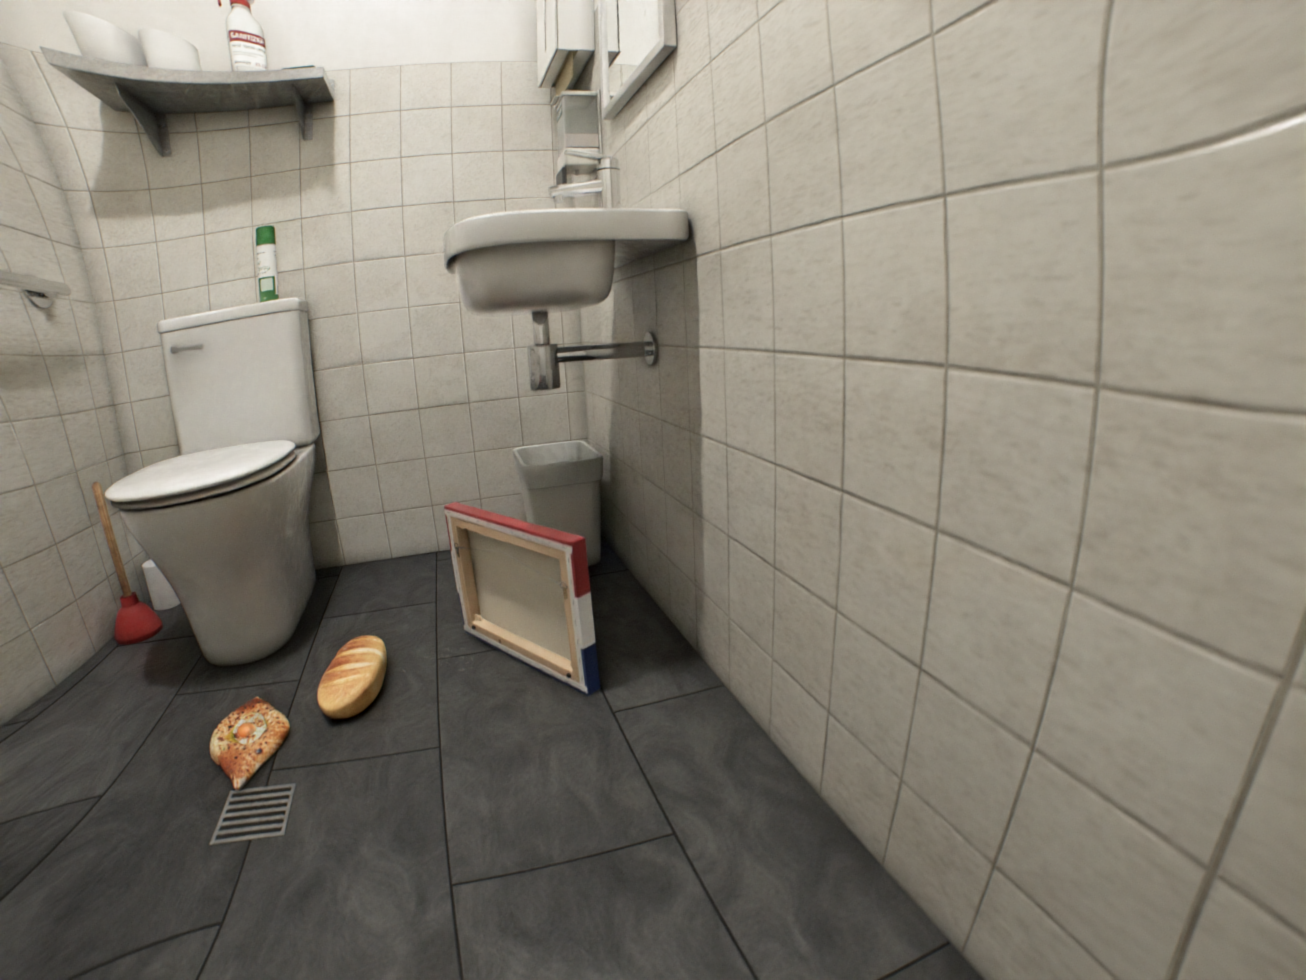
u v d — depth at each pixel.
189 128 1.281
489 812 0.792
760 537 0.885
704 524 1.087
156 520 0.948
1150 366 0.316
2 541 0.964
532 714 1.028
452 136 1.550
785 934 0.582
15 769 0.810
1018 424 0.431
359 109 1.434
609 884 0.669
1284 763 0.265
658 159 1.043
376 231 1.553
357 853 0.695
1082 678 0.392
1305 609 0.251
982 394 0.462
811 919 0.598
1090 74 0.306
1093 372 0.359
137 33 1.197
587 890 0.659
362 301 1.591
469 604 1.288
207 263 1.397
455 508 1.223
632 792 0.833
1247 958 0.294
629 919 0.616
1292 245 0.237
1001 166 0.392
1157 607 0.330
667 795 0.825
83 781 0.777
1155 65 0.274
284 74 1.200
